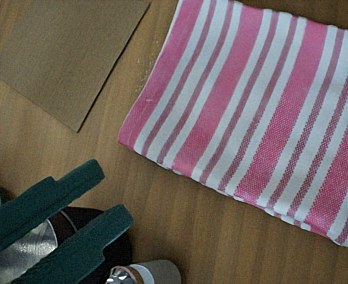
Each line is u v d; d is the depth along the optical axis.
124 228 0.177
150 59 0.402
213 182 0.323
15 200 0.145
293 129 0.314
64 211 0.308
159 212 0.361
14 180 0.449
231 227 0.330
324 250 0.293
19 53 0.493
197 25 0.364
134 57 0.411
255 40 0.342
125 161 0.388
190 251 0.340
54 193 0.158
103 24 0.439
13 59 0.496
